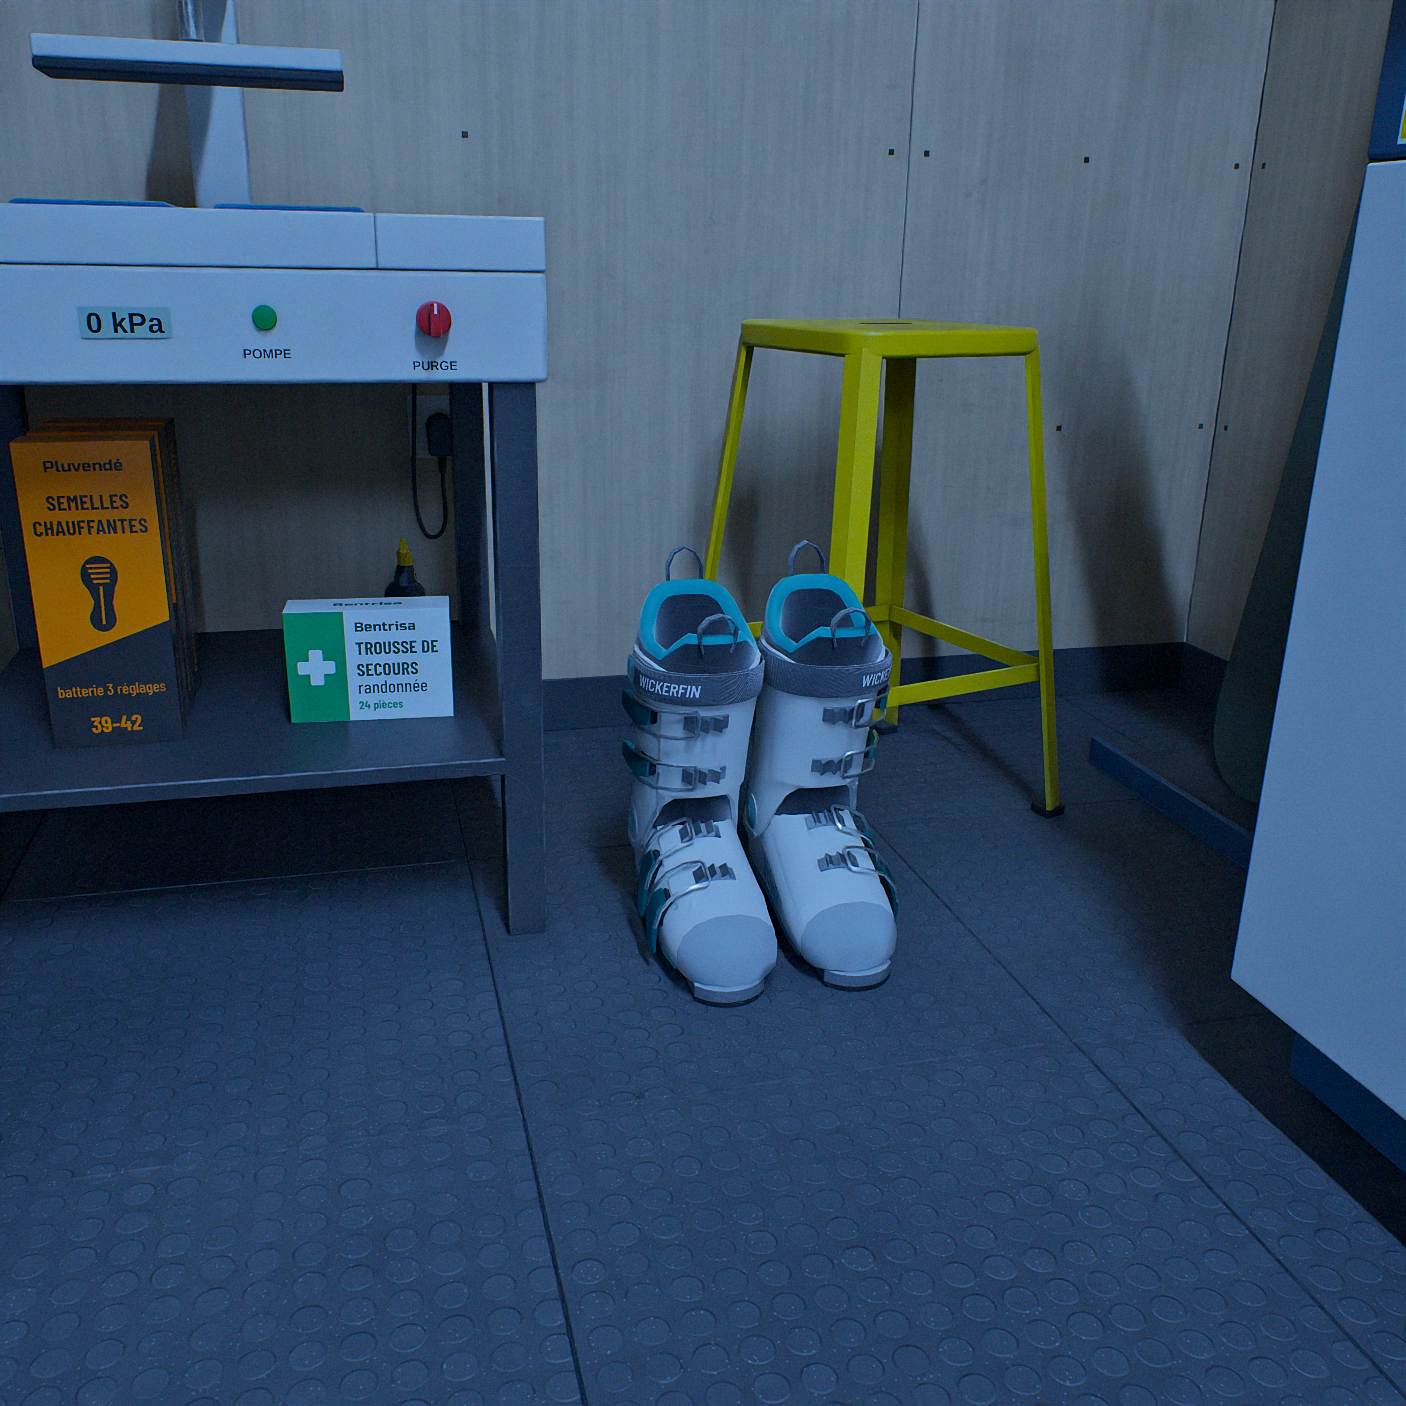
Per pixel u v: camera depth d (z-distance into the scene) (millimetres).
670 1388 822
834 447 1937
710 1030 1205
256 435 1732
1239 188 1968
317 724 1385
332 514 1788
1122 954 1352
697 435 1880
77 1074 1124
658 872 1319
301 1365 834
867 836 1356
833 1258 932
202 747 1315
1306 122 1847
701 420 1874
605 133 1722
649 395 1844
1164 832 1647
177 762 1275
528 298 1160
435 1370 832
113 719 1308
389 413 1765
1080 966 1327
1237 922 1423
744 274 1824
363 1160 1023
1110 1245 949
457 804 1693
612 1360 842
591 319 1792
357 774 1269
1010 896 1472
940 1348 856
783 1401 814
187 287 1090
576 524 1876
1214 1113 1100
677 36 1707
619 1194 991
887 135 1814
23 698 1448
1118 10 1839
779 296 1846
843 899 1288
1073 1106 1105
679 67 1719
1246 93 1924
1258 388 1980
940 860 1558
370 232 1112
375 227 1113
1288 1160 1043
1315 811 993
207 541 1758
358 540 1807
